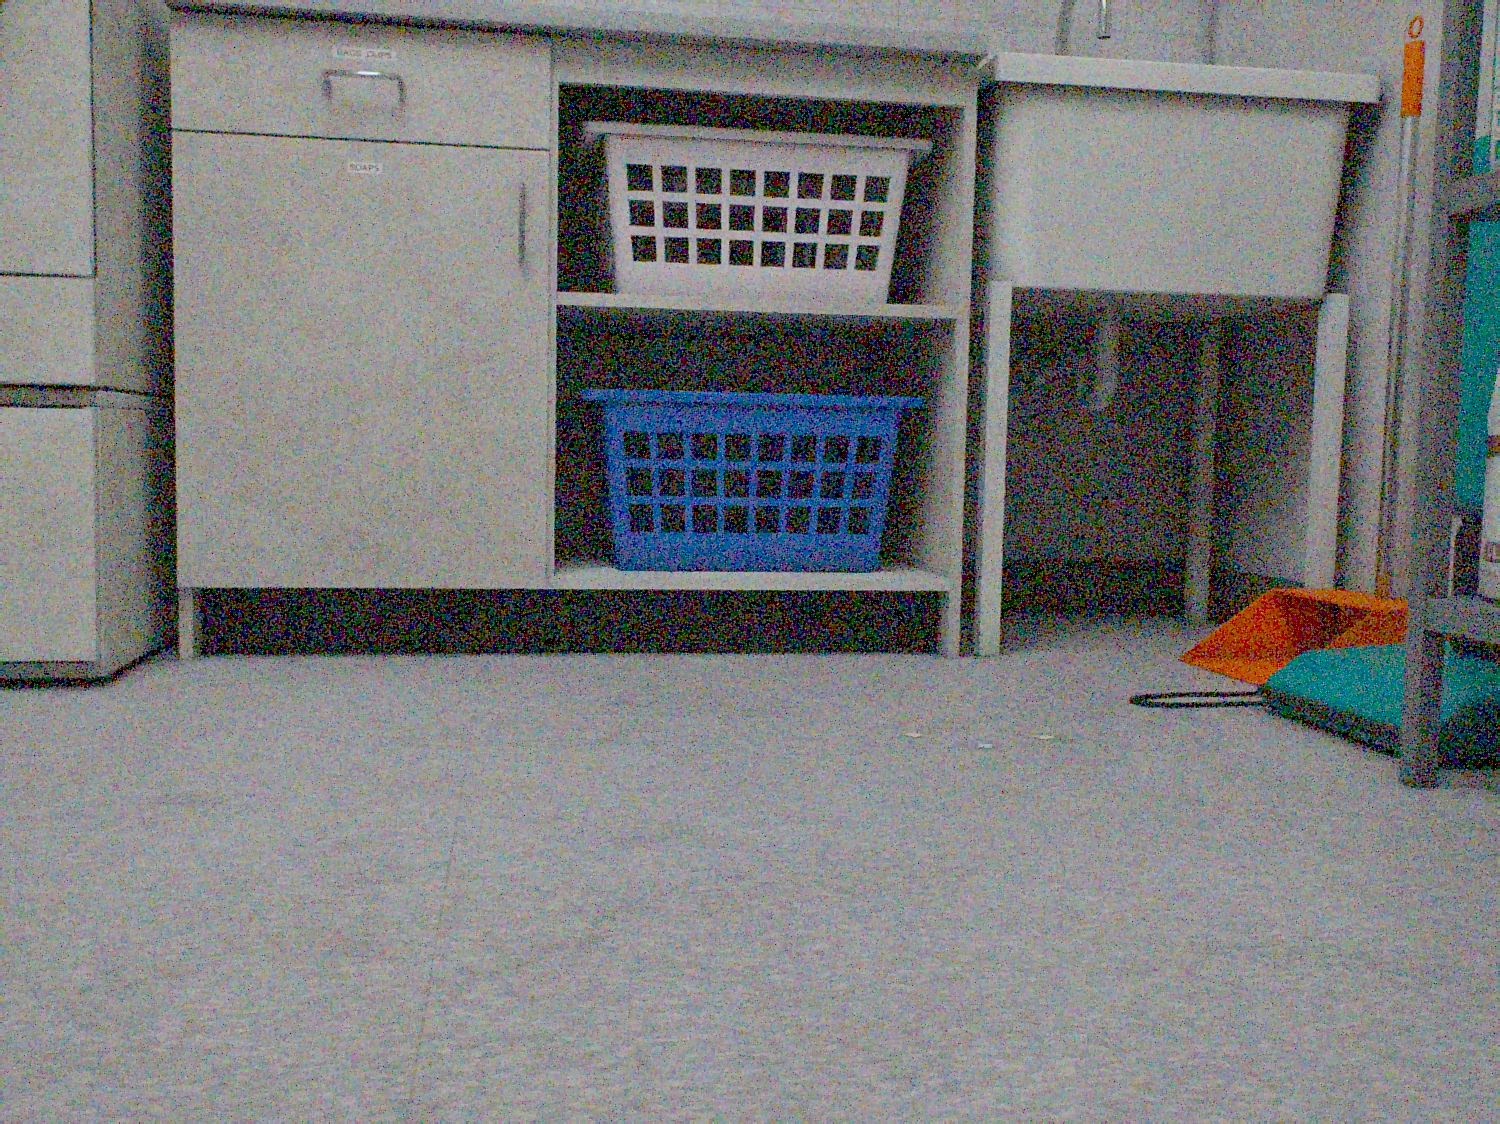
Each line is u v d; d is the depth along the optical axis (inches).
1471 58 51.44
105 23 68.66
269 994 31.44
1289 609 86.12
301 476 77.57
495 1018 30.36
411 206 77.32
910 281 93.48
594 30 77.19
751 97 91.21
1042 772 54.76
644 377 102.89
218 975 32.50
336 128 76.40
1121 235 84.57
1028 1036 29.99
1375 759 58.43
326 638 81.26
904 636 86.54
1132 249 84.79
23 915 36.30
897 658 83.94
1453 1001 32.47
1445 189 51.86
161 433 79.73
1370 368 87.32
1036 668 81.15
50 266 66.47
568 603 83.23
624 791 50.41
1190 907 38.77
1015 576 108.89
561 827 45.52
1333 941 36.31
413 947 34.51
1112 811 49.00
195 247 75.79
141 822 45.18
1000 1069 28.36
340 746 56.88
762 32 78.42
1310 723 66.05
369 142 76.74
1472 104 51.59
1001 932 36.43
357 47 76.24
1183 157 84.48
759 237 84.11
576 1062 28.28
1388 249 85.63
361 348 77.51
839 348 104.93
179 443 76.46
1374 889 40.77
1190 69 83.18
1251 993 32.67
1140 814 48.68
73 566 67.72
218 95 75.36
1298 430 95.28
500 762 54.59
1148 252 84.97
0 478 66.91
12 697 66.06
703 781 52.15
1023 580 109.02
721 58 79.94
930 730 62.52
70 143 66.17
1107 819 47.92
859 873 41.23
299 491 77.61
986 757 57.23
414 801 48.44
